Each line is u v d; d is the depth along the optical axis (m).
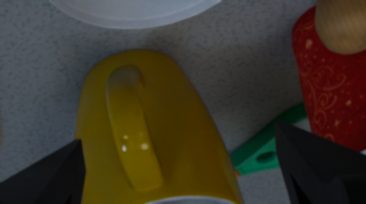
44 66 0.519
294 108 0.605
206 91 0.573
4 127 0.559
